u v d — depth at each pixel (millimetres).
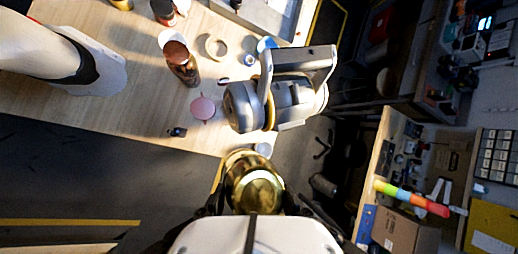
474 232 925
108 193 1106
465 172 1149
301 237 76
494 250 858
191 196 1326
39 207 982
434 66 1087
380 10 1883
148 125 476
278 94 286
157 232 1240
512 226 835
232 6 544
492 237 873
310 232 80
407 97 1150
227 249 68
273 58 217
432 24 1137
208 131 548
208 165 1369
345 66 1985
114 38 435
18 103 375
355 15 1988
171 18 446
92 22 416
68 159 1018
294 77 315
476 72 1246
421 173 1355
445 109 1132
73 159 1027
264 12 604
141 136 471
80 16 407
